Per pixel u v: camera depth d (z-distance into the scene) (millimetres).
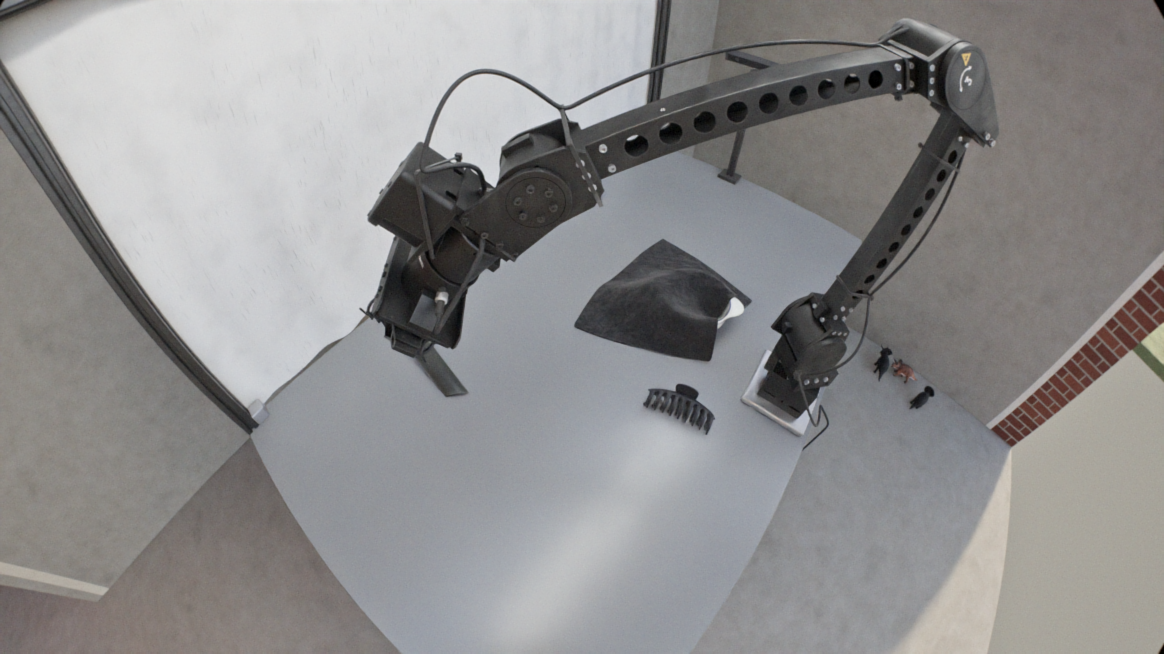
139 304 287
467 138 693
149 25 156
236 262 431
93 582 553
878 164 1249
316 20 334
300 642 821
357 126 497
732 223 940
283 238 484
